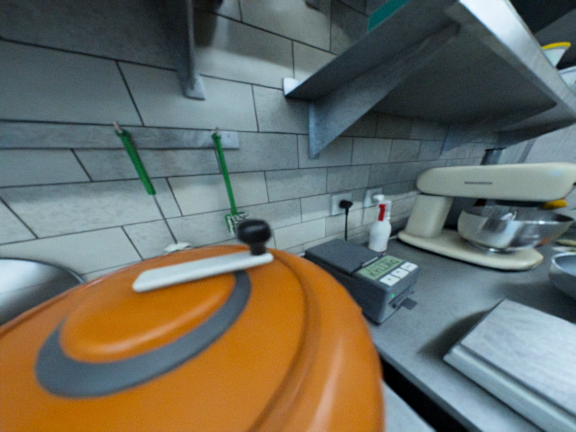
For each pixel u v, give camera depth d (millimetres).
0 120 211
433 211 626
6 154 222
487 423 210
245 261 147
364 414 85
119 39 231
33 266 261
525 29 215
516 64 251
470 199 737
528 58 249
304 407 81
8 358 108
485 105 515
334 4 342
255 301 139
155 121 279
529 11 521
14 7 188
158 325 101
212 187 360
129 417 76
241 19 284
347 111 335
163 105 276
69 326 105
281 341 109
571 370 216
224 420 76
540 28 516
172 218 345
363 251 432
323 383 90
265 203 439
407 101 437
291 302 141
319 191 512
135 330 98
